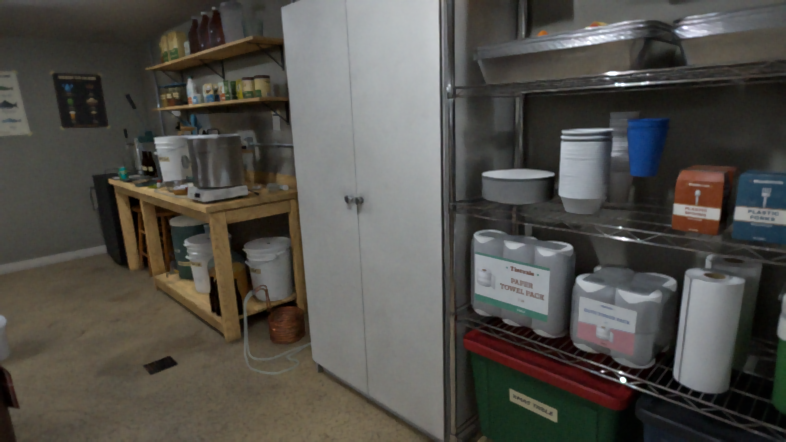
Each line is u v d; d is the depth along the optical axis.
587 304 1.263
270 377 2.385
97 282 3.932
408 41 1.504
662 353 1.465
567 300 1.364
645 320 1.170
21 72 4.151
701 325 1.071
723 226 1.029
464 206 1.461
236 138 2.671
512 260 1.416
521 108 1.715
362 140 1.765
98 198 4.366
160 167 3.534
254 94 2.911
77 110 4.483
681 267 1.467
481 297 1.535
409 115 1.564
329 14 1.762
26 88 4.192
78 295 3.647
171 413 2.122
